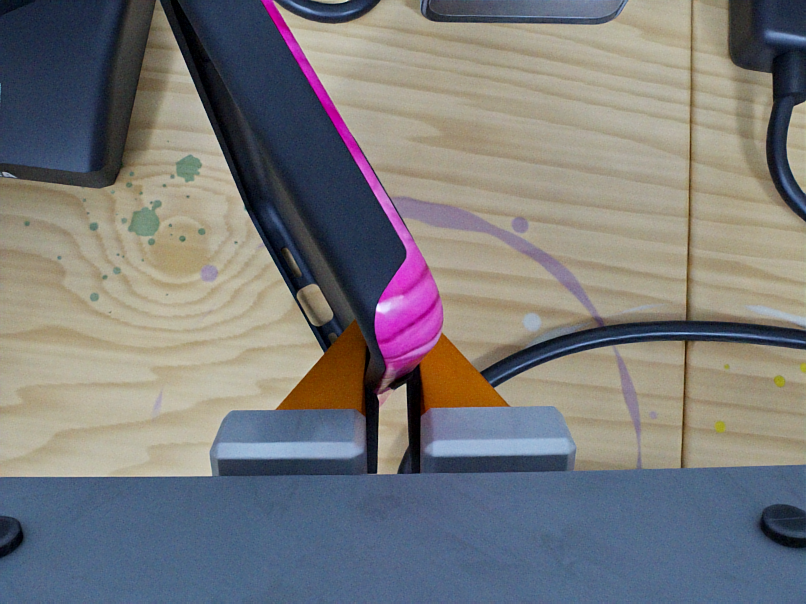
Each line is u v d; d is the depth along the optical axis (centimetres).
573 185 25.7
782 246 25.9
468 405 11.8
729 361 24.9
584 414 24.1
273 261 24.3
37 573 7.6
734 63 26.9
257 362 23.6
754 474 9.2
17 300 23.4
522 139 25.9
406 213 25.0
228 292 24.0
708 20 27.5
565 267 25.1
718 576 7.5
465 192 25.4
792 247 25.9
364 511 8.6
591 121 26.3
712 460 24.1
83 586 7.4
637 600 7.2
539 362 23.7
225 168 24.9
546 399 24.1
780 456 24.3
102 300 23.6
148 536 8.1
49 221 24.0
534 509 8.6
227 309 23.9
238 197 24.7
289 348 23.8
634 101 26.6
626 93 26.6
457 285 24.7
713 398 24.6
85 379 23.1
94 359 23.2
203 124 25.1
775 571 7.6
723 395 24.6
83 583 7.4
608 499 8.8
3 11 21.7
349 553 7.9
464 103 26.0
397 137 25.6
